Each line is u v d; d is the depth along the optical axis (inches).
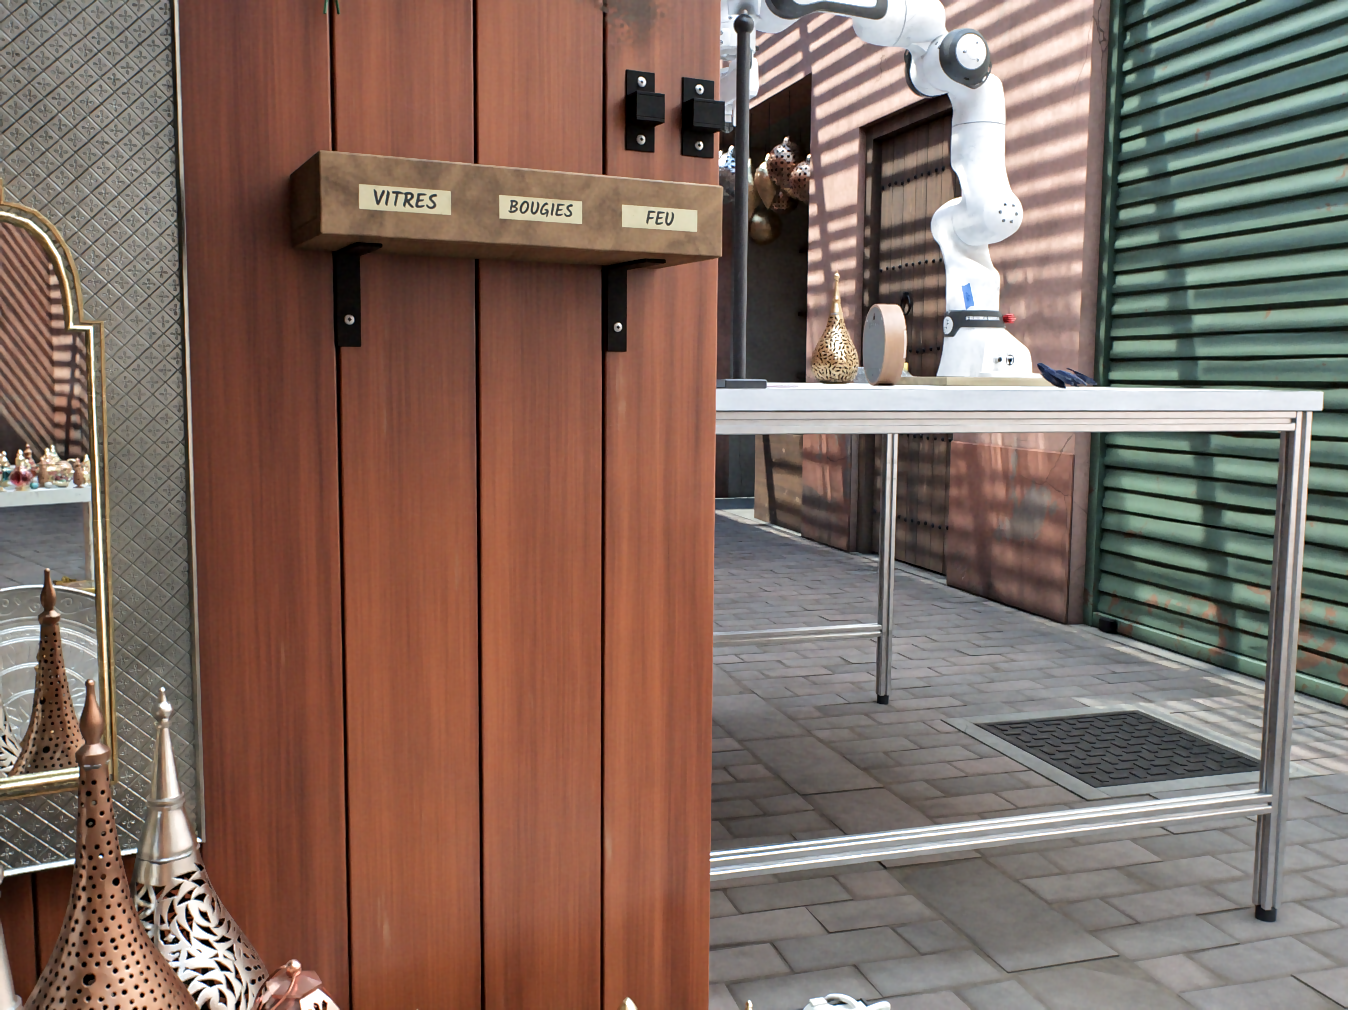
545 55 37.69
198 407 34.14
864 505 238.40
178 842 30.41
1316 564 133.48
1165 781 105.18
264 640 35.57
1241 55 142.80
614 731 41.06
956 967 71.83
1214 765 110.04
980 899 81.31
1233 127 143.91
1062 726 121.97
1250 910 79.91
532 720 39.66
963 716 125.19
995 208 96.73
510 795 39.56
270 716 35.86
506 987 40.17
